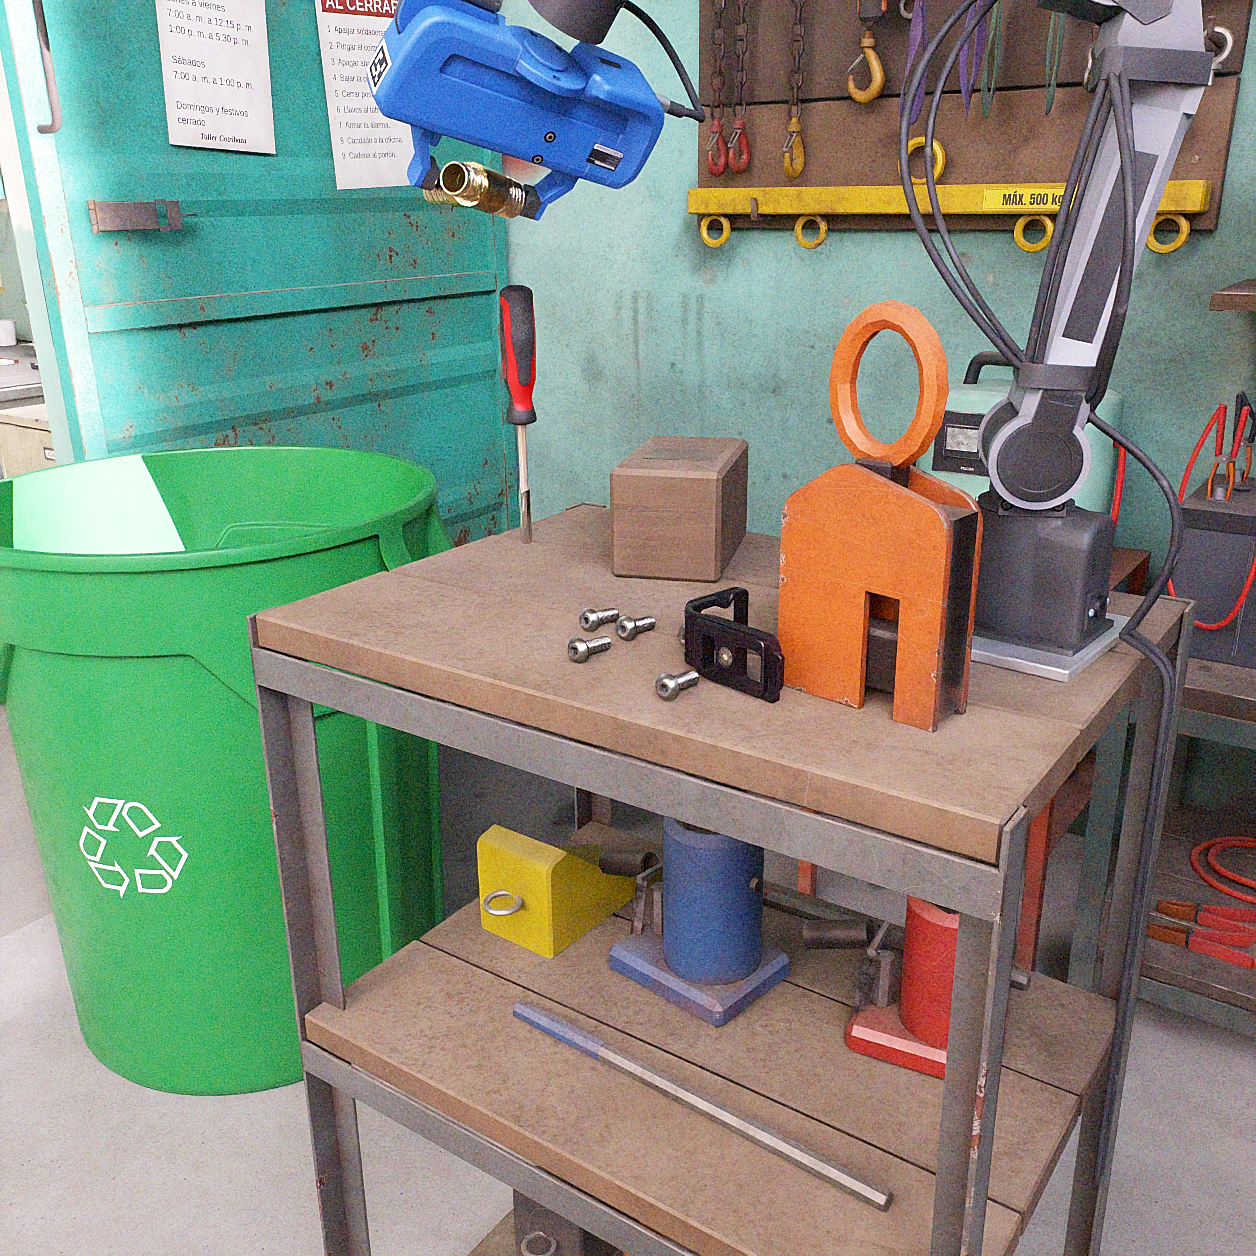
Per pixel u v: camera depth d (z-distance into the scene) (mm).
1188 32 689
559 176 868
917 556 679
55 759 1506
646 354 2539
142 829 1505
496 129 808
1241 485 1661
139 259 1967
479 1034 1011
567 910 1112
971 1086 690
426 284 2463
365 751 1595
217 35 1995
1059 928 2015
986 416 840
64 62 1815
